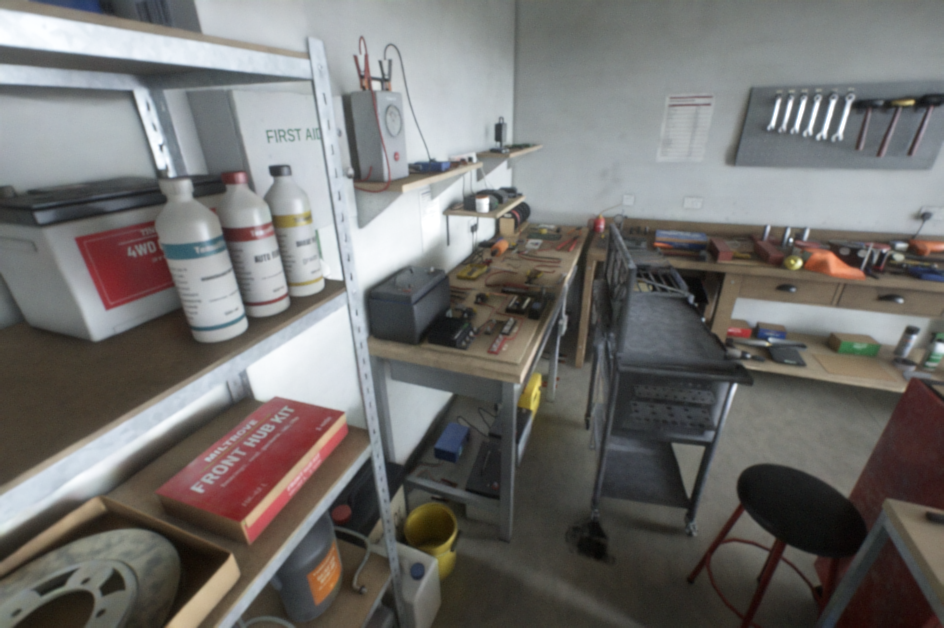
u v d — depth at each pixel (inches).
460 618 60.24
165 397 19.18
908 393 47.21
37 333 24.74
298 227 27.35
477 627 59.14
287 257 27.89
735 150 106.19
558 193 126.15
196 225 20.79
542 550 69.48
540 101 117.64
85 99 28.19
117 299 24.14
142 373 20.55
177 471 34.26
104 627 22.21
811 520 46.59
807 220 106.77
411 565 56.80
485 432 95.84
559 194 126.17
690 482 81.78
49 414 17.75
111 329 24.07
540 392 109.41
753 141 103.50
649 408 61.33
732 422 97.45
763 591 49.80
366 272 62.24
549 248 105.88
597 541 70.76
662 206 117.44
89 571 25.02
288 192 26.61
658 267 66.67
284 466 31.39
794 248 96.44
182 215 20.56
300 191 27.29
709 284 117.26
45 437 16.44
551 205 128.36
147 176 32.43
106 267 23.40
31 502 15.07
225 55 19.65
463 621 59.88
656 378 60.64
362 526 56.89
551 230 122.23
